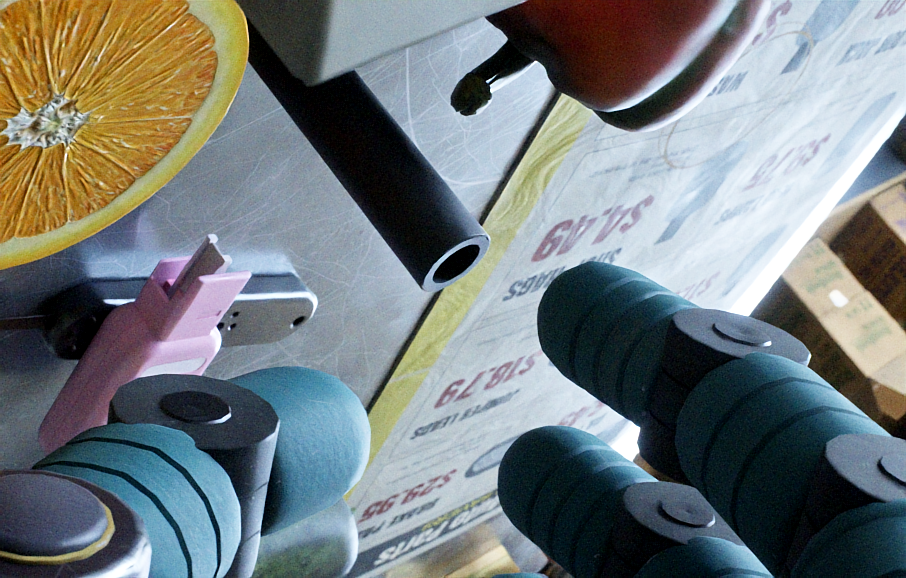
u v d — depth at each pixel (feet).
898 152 14.620
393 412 1.956
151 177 0.851
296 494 0.804
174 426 0.746
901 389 12.749
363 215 1.409
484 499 2.693
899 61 2.083
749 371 0.703
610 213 1.811
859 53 1.908
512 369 2.106
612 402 0.800
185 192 1.161
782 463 0.636
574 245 1.829
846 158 2.380
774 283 13.564
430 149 1.382
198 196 1.179
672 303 0.791
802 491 0.618
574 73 0.937
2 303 1.119
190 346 1.174
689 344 0.734
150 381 0.795
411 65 1.224
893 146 14.646
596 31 0.914
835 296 13.518
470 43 1.257
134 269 1.211
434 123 1.342
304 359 1.620
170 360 1.168
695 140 1.778
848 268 14.645
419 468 2.244
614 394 0.792
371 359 1.757
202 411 0.769
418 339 1.787
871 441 0.626
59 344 1.167
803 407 0.661
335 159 0.969
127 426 0.732
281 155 1.211
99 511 0.613
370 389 1.846
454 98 0.949
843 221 14.158
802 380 0.695
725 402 0.694
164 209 1.162
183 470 0.705
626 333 0.784
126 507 0.638
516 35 0.945
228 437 0.747
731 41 0.990
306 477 0.810
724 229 2.202
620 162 1.690
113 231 1.139
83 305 1.153
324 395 0.845
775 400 0.673
